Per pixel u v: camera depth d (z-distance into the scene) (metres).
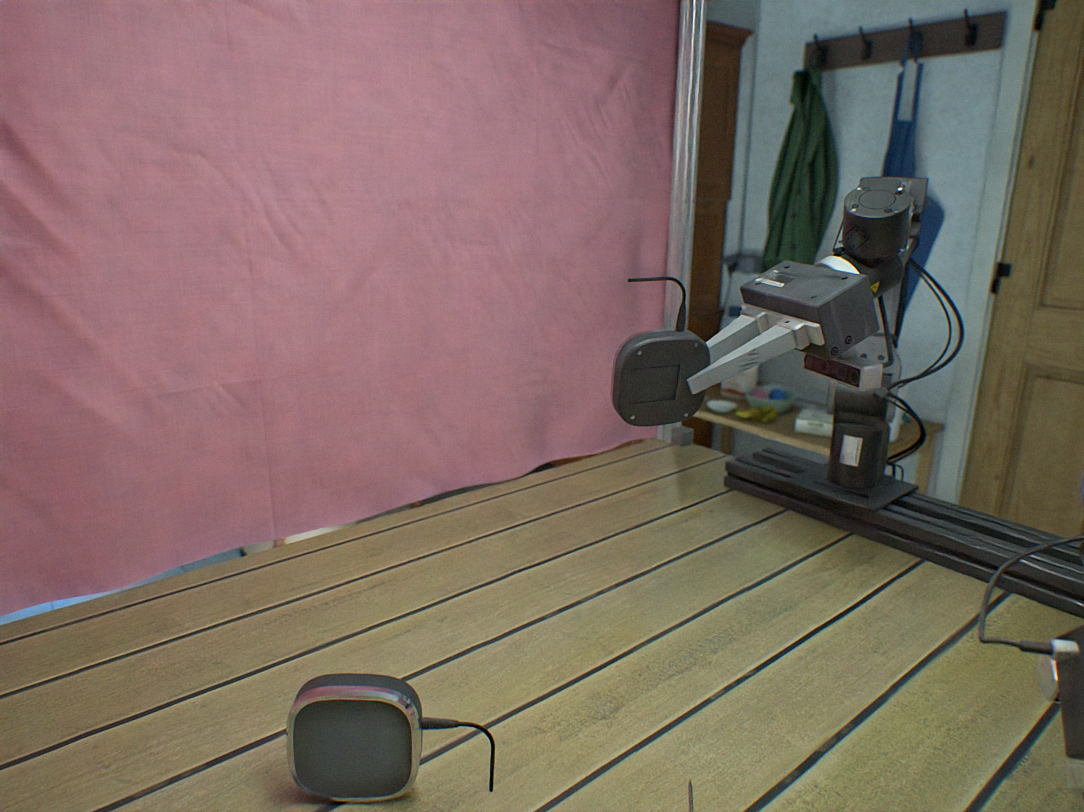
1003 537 0.865
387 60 0.863
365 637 0.714
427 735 0.584
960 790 0.532
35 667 0.659
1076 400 2.078
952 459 2.360
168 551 0.832
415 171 0.918
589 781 0.540
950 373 2.338
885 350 0.953
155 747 0.566
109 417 0.755
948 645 0.708
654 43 1.129
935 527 0.872
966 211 2.222
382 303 0.930
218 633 0.716
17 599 0.746
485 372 1.056
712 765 0.556
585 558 0.875
